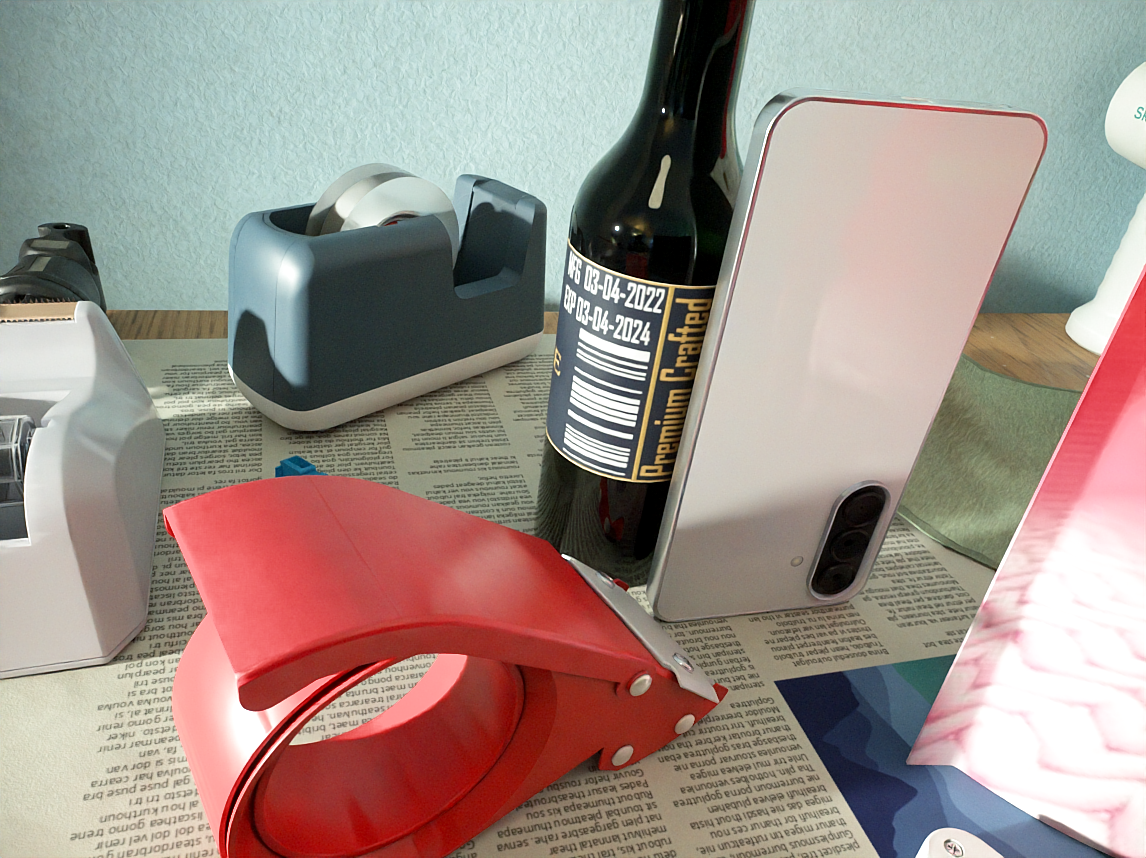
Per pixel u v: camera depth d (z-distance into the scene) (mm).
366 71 420
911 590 315
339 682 160
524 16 425
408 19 413
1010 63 507
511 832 216
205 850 203
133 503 256
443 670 225
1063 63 516
